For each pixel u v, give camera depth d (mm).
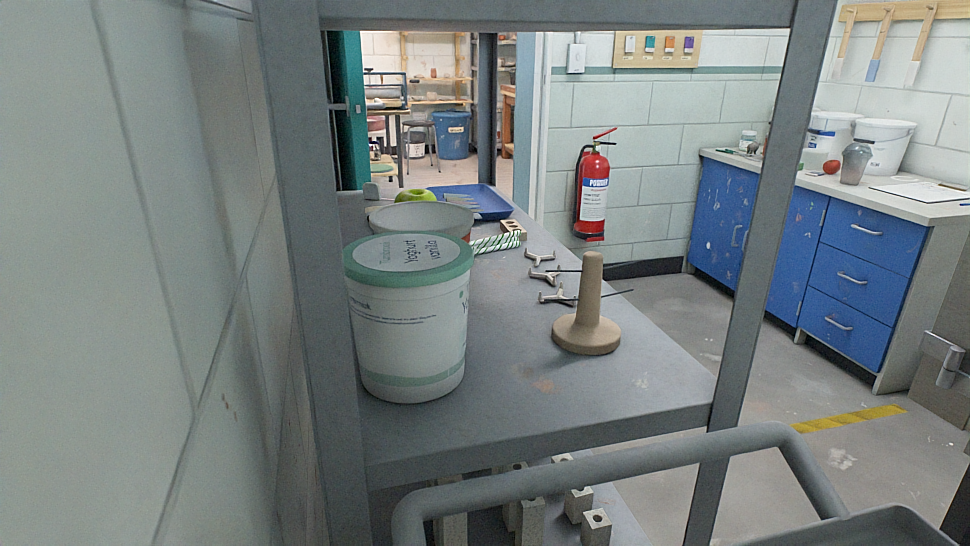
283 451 579
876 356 1971
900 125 2157
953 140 2136
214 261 356
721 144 2803
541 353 613
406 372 507
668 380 567
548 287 775
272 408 534
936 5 2107
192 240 308
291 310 807
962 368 999
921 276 1826
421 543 377
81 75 189
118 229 207
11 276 137
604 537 714
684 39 2517
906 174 2282
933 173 2219
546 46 2393
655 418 522
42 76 163
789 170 448
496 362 595
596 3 358
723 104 2717
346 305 389
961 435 1811
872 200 1905
